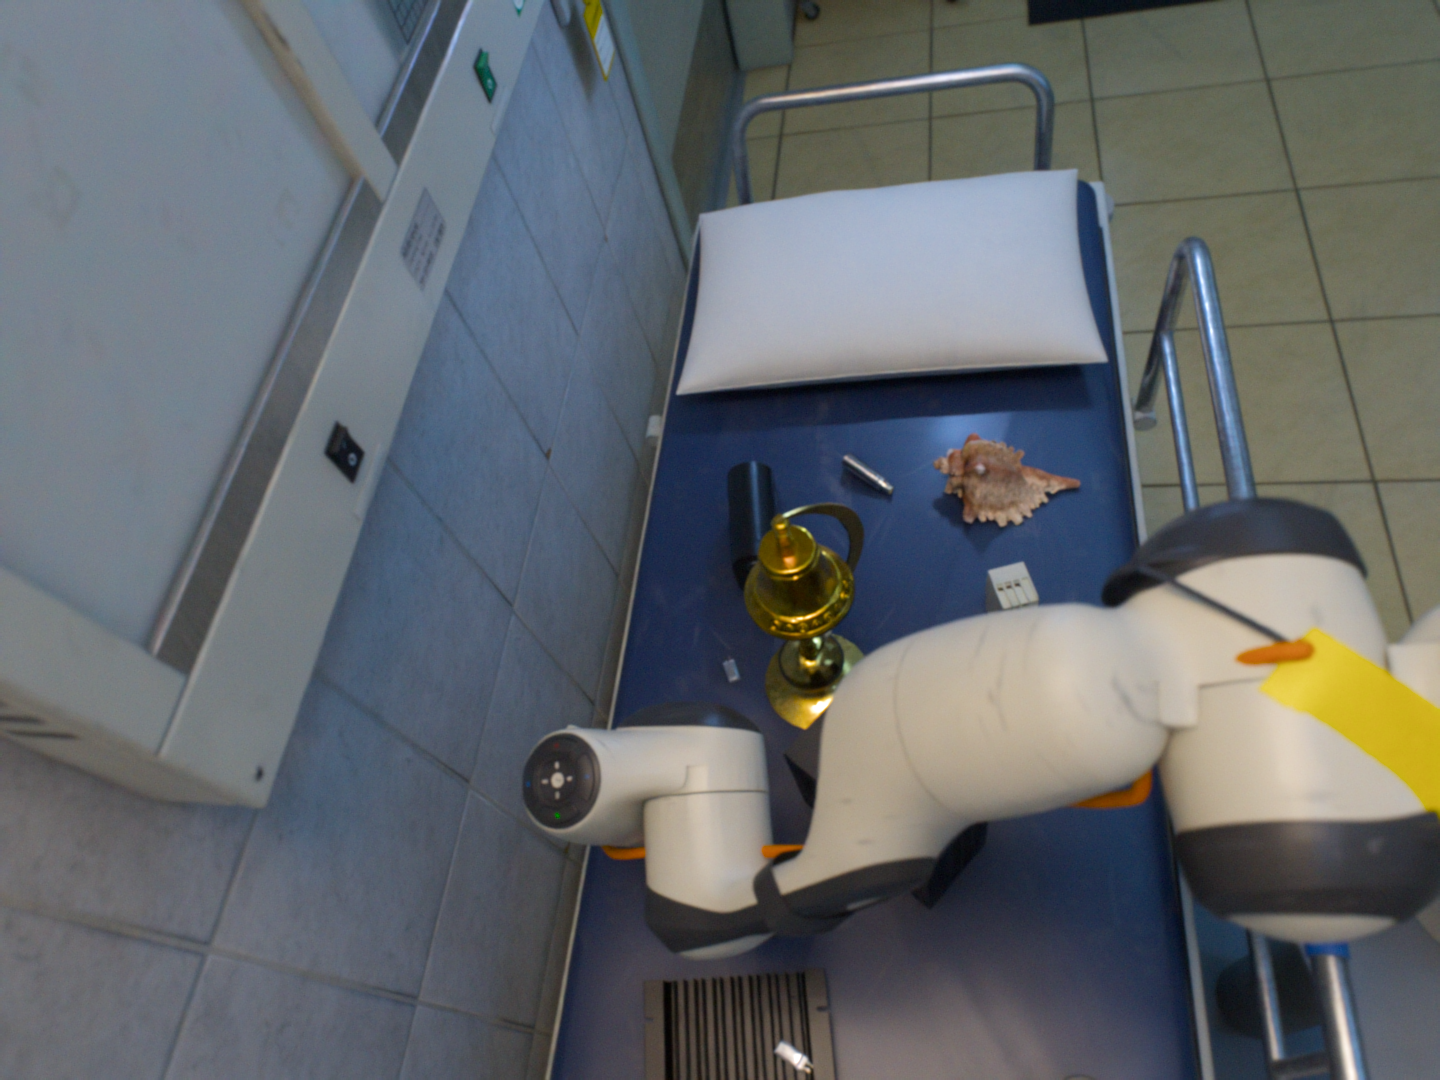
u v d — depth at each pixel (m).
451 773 0.957
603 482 1.378
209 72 0.546
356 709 0.803
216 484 0.549
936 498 1.155
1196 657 0.469
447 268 0.781
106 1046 0.562
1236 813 0.440
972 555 1.105
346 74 0.671
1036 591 1.065
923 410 1.224
